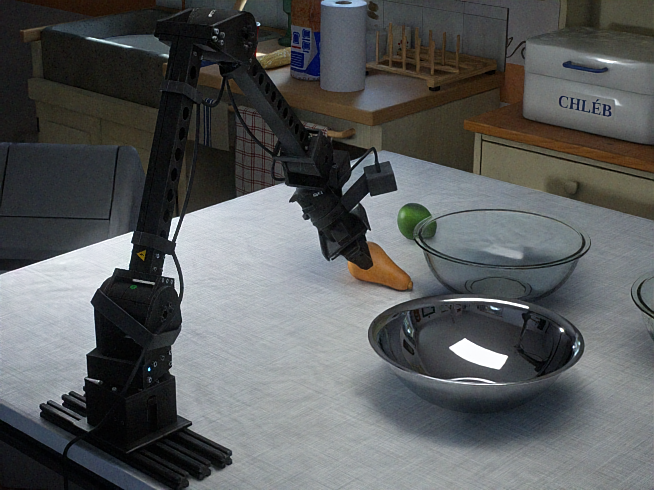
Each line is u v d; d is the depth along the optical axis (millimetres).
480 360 1920
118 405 1648
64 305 2133
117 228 3004
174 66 1686
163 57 3913
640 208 3040
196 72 1702
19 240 3006
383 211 2575
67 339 2012
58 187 3048
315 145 2067
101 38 4453
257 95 1902
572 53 3140
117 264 2303
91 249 2371
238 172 3709
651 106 3045
